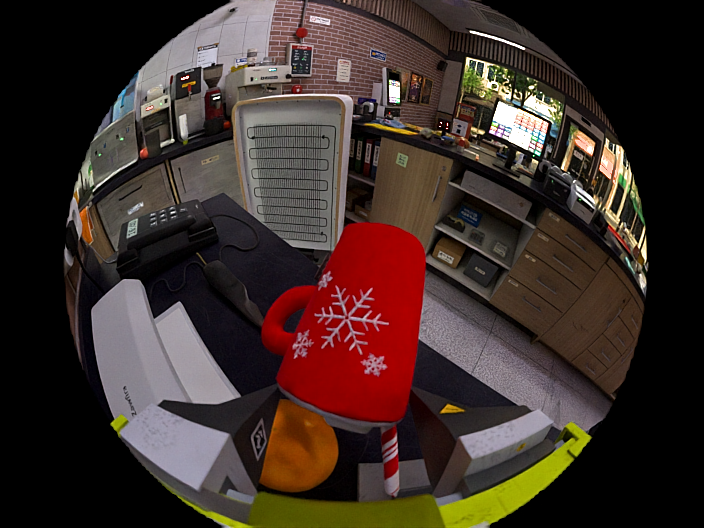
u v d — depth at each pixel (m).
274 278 0.304
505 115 0.839
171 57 0.689
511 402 0.191
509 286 1.191
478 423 0.059
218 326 0.238
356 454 0.158
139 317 0.138
